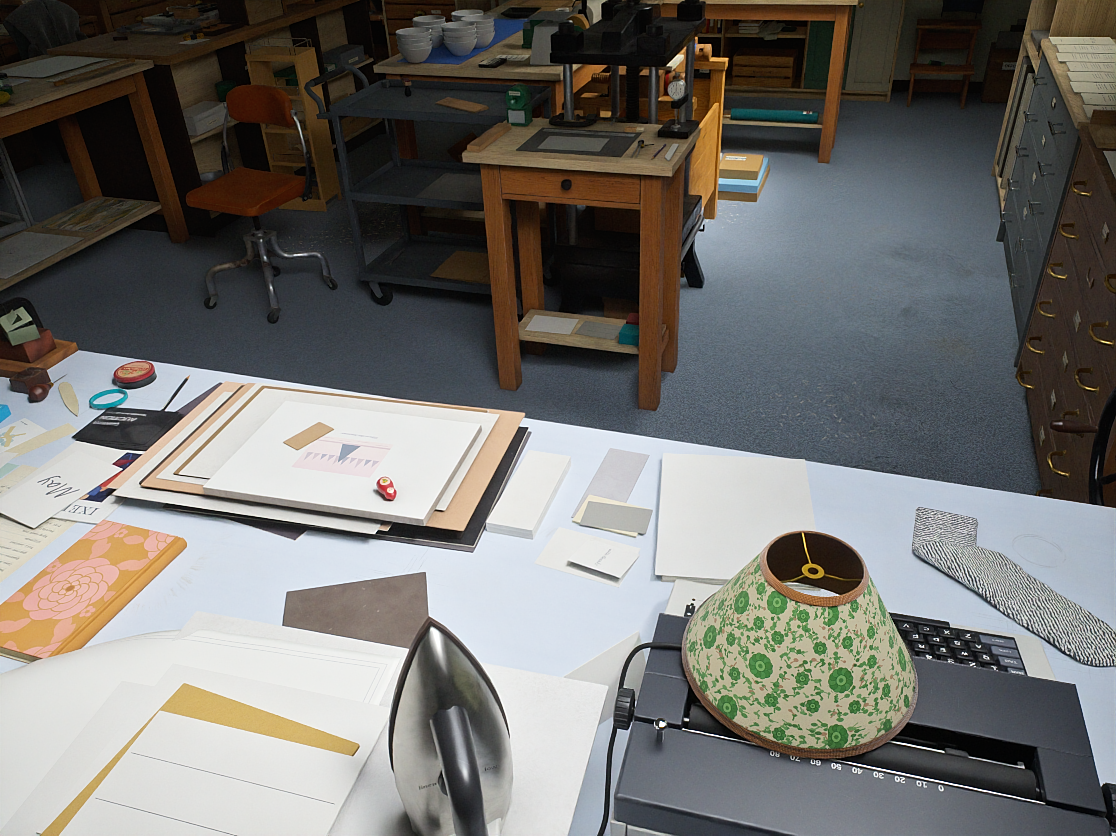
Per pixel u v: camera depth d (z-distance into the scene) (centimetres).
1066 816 85.0
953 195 483.4
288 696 102.8
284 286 418.9
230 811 90.7
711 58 430.9
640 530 139.4
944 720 94.1
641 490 148.6
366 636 123.7
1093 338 217.5
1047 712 94.5
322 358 360.5
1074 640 117.8
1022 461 287.5
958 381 328.5
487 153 284.0
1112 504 211.5
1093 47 362.8
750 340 359.9
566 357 354.0
